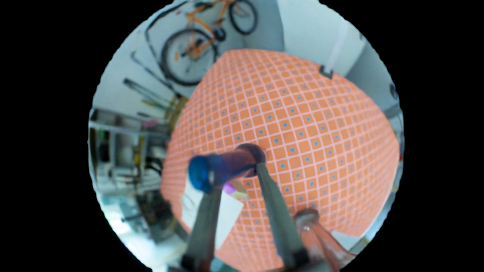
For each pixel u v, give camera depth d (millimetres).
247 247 240
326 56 345
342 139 192
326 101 216
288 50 508
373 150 133
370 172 130
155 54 357
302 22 199
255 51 324
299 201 217
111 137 219
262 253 216
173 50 507
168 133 1008
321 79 223
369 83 208
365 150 151
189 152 374
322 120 220
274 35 733
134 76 336
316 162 216
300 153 235
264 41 914
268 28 648
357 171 158
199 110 380
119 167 459
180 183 384
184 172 377
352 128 179
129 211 523
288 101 259
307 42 339
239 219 269
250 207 263
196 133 369
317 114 226
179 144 407
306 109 239
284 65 273
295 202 221
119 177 422
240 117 307
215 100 354
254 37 897
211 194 69
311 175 217
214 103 354
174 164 412
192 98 415
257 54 318
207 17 410
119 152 450
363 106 156
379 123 117
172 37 222
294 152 241
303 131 238
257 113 289
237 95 321
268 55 299
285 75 269
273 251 205
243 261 229
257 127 284
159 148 854
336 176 188
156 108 752
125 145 521
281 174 246
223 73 364
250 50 335
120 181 439
